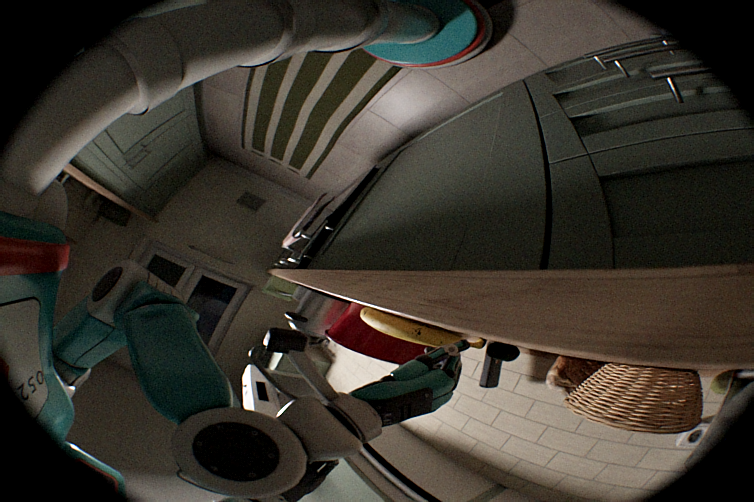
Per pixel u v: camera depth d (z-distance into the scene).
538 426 0.320
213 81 0.555
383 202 0.461
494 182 0.193
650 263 0.061
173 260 1.291
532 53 0.256
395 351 0.355
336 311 0.698
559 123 0.155
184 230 1.311
